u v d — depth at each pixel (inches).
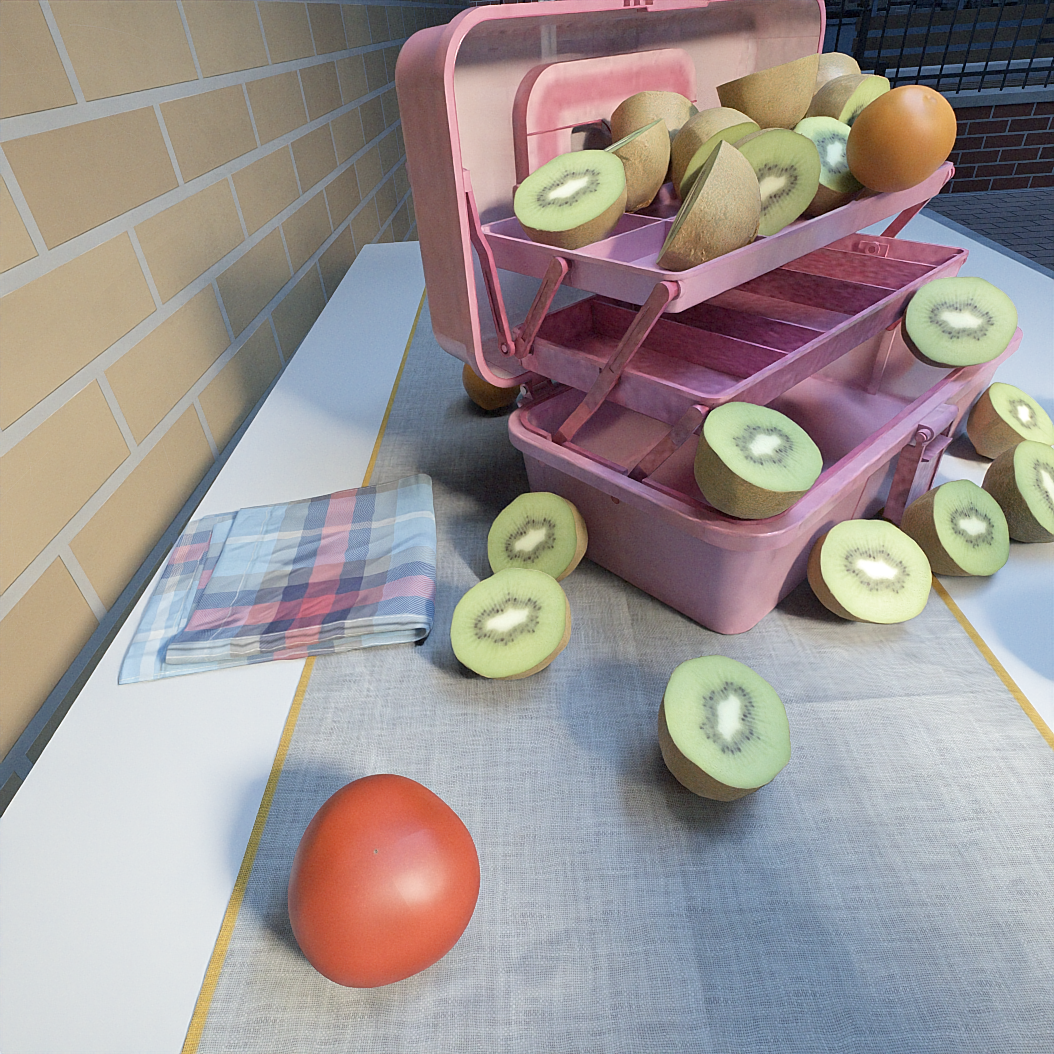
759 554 12.51
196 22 26.91
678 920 9.79
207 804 11.76
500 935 9.77
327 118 42.93
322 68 42.40
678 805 11.19
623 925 9.78
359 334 29.16
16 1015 9.37
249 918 10.17
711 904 9.94
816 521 13.56
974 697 12.52
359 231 49.11
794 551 13.51
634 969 9.33
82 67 20.05
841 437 19.80
